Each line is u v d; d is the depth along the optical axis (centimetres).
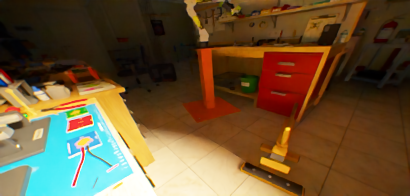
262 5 157.4
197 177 84.8
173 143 114.6
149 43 491.9
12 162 23.6
